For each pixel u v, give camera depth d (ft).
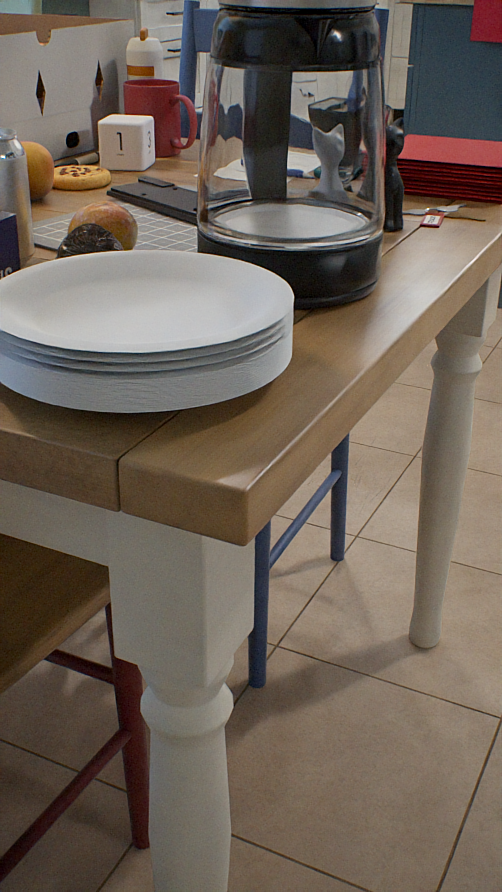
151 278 2.534
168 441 2.030
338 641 5.362
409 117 9.832
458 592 5.778
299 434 2.068
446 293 2.934
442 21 9.322
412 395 8.261
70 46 4.440
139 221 3.539
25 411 2.150
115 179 4.195
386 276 3.037
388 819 4.284
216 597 2.251
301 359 2.432
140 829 4.068
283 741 4.691
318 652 5.278
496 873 4.044
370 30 2.545
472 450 7.385
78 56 4.508
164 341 2.023
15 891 3.940
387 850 4.139
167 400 2.037
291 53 2.467
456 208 3.788
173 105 4.539
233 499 1.869
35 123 4.341
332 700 4.947
